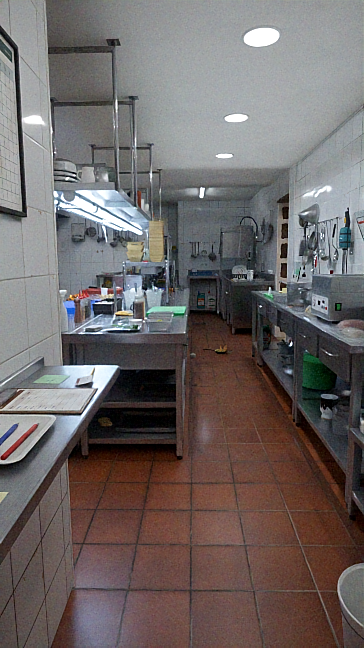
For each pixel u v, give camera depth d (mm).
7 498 559
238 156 4843
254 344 5149
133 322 2671
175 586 1597
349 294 2546
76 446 2776
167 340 2471
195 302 9818
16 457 667
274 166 5382
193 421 3232
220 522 1988
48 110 1345
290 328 3209
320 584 1600
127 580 1629
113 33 2174
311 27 2129
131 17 2030
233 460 2601
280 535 1889
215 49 2352
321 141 4236
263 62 2512
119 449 2764
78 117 3465
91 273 7476
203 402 3659
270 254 7050
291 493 2228
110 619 1450
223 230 8273
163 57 2442
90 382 1087
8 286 1054
